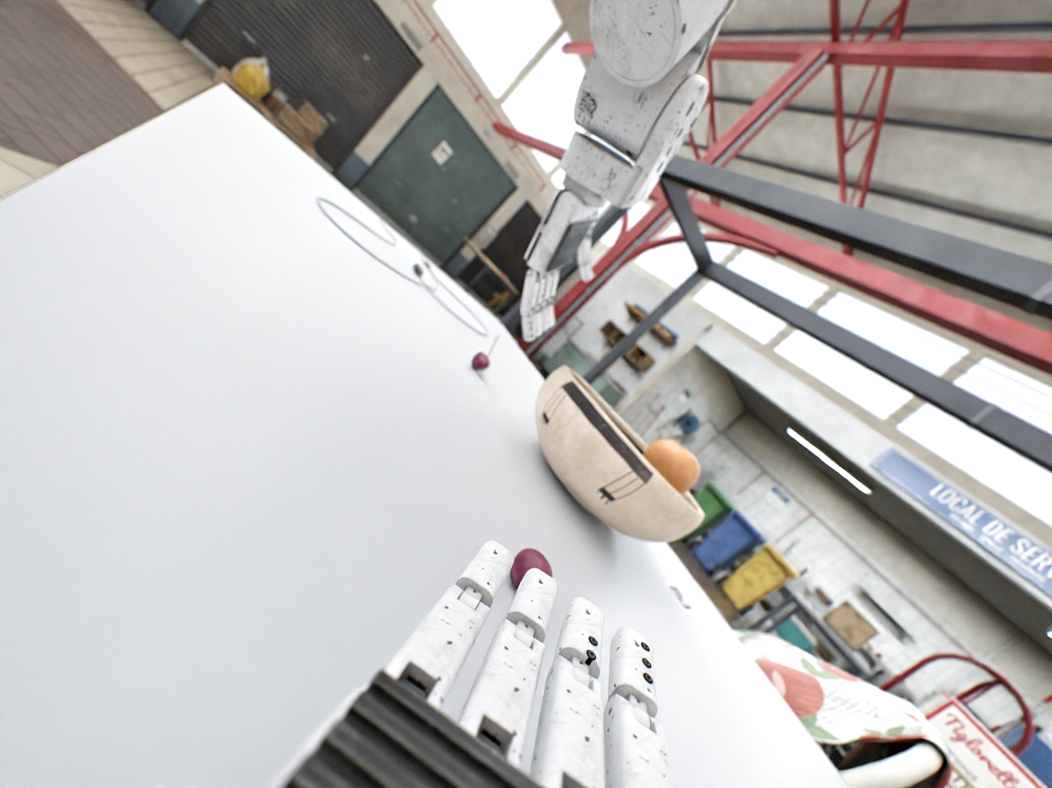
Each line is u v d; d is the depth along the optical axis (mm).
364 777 54
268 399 208
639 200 407
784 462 8484
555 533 365
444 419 364
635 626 348
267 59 5121
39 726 84
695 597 582
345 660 141
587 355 8299
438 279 951
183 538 130
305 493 182
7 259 155
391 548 197
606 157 378
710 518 5976
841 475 7143
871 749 810
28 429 120
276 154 630
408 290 631
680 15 269
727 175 2271
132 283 196
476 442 382
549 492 435
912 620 6500
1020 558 3946
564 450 420
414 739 62
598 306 8762
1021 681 5671
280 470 180
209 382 187
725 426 9428
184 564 125
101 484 124
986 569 5079
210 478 152
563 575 316
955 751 1208
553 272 499
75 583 104
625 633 149
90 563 109
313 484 189
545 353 9093
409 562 199
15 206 177
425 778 59
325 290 374
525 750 170
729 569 7728
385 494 224
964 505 4315
